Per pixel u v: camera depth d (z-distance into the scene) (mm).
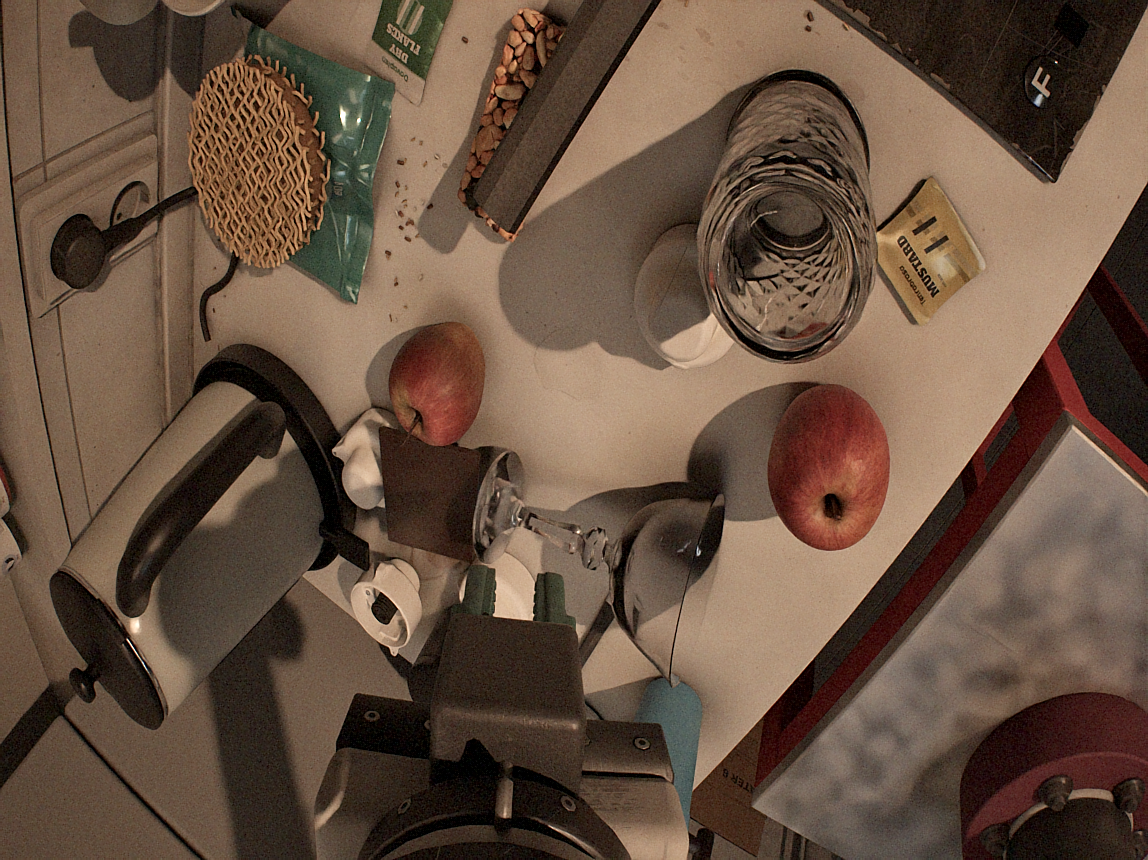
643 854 127
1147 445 1050
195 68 422
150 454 456
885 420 358
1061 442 322
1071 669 375
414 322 452
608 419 428
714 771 1583
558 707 128
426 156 394
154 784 513
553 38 323
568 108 283
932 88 279
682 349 337
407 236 424
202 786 532
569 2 326
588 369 417
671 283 332
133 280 464
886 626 456
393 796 129
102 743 511
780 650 458
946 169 292
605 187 363
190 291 522
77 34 322
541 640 150
